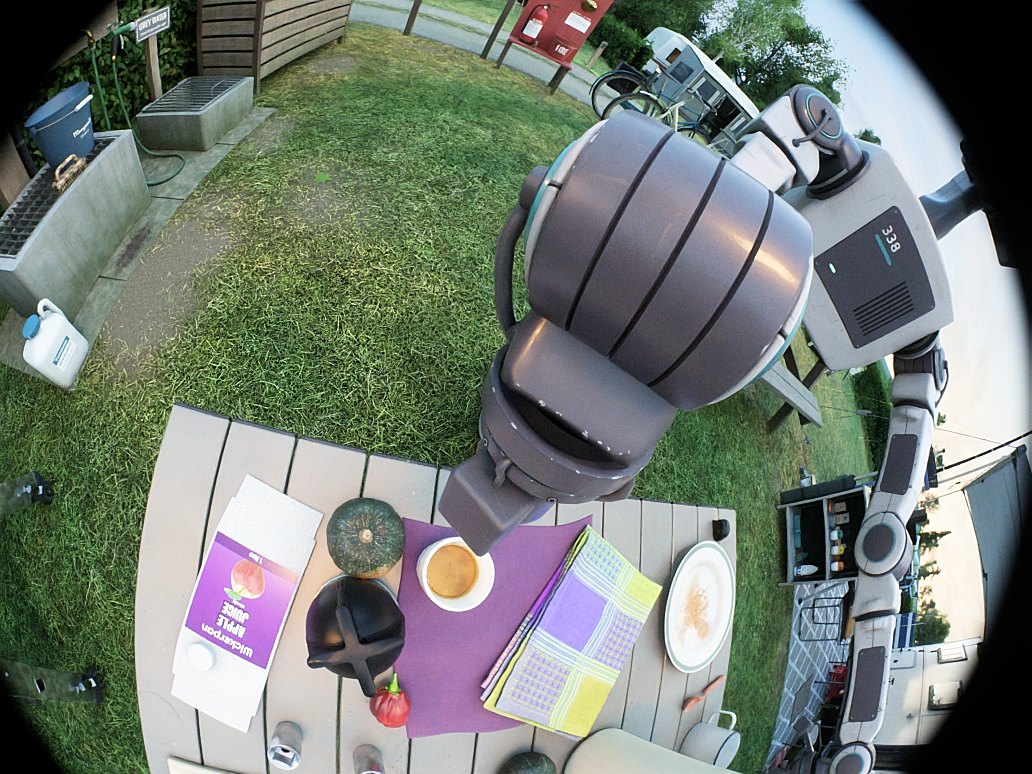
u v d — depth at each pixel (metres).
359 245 1.208
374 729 0.240
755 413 2.079
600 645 0.346
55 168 0.328
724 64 13.224
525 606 0.343
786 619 1.684
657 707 0.360
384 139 1.474
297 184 1.181
